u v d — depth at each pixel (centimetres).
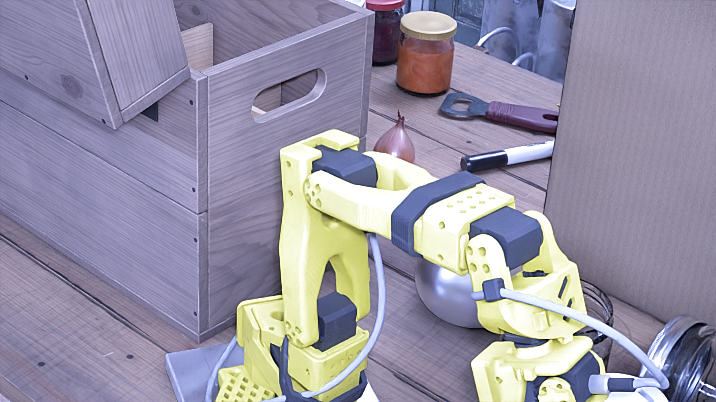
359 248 86.7
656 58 104.0
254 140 101.6
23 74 95.1
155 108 98.4
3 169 118.7
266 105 116.4
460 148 138.8
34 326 107.4
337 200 78.1
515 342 73.8
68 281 113.3
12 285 112.2
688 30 101.1
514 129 143.4
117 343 106.1
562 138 113.6
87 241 113.0
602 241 114.6
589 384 72.6
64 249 116.3
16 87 111.9
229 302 107.5
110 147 105.0
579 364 72.2
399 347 107.9
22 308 109.5
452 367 106.0
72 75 89.2
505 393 73.0
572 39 109.1
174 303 106.8
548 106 148.9
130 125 101.9
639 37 104.4
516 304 71.2
